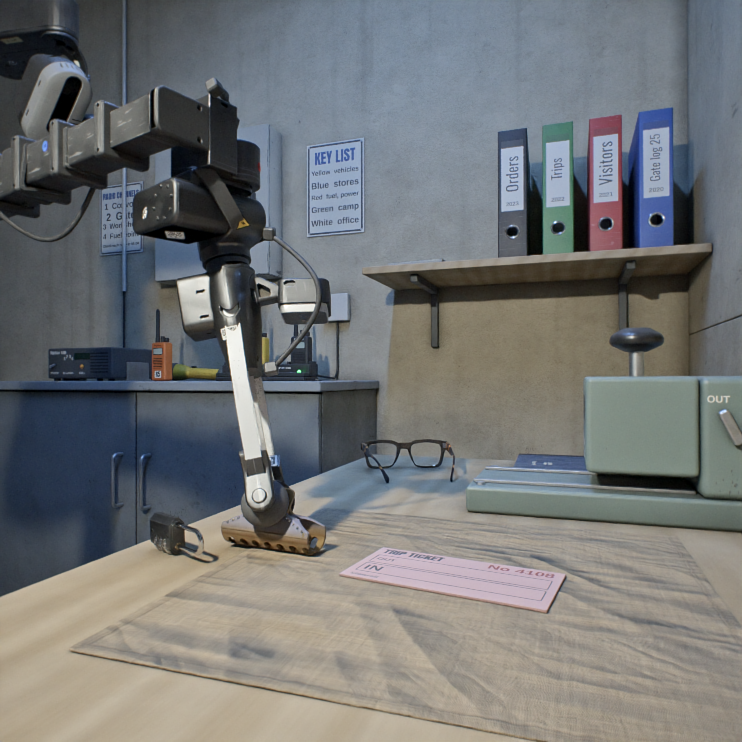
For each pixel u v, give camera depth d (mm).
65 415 1685
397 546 513
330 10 1893
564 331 1649
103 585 421
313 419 1424
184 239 533
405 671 295
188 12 2076
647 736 241
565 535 548
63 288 2262
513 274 1538
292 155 1936
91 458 1653
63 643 329
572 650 317
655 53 1574
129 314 2156
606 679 287
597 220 1351
